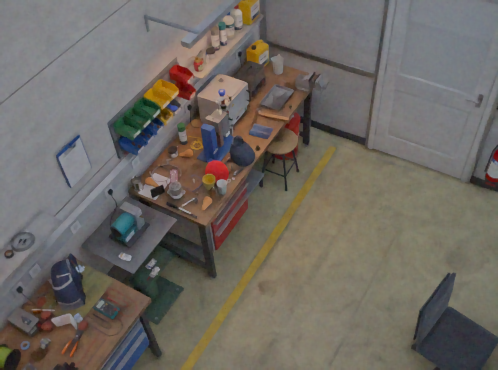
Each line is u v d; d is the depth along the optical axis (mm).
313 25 5180
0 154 3170
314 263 4987
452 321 4058
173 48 4332
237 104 4730
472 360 3858
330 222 5275
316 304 4719
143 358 4467
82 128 3726
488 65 4529
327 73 5501
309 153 5872
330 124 5973
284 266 4980
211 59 4663
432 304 3681
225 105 4491
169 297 4811
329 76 5514
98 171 4054
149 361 4449
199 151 4697
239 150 4463
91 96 3690
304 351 4450
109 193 4135
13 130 3193
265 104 5042
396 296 4733
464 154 5300
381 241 5108
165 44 4219
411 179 5577
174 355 4474
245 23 4963
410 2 4504
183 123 4629
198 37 3738
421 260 4955
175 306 4765
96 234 4114
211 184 4340
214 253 5104
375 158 5785
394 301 4703
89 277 3927
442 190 5467
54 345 3600
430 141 5411
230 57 5093
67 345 3576
